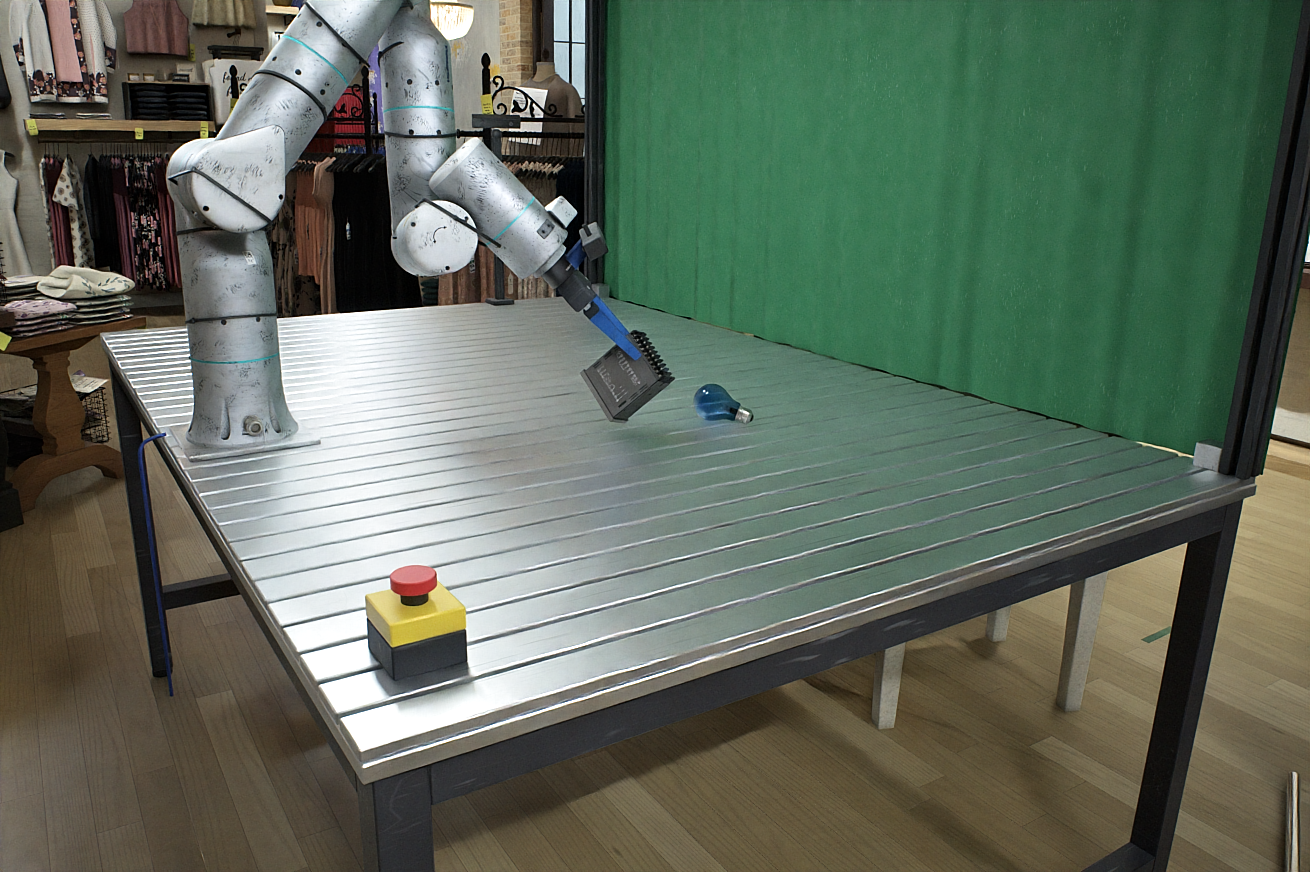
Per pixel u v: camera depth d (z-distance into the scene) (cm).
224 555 124.1
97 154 721.5
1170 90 147.5
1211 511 140.6
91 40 678.3
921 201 190.3
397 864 81.2
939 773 218.3
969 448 154.1
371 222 553.2
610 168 282.4
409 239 137.9
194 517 353.0
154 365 197.0
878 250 201.7
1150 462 149.7
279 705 238.8
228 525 118.4
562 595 102.3
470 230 140.4
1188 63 144.2
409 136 144.7
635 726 91.4
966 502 131.0
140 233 709.5
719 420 166.5
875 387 190.9
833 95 204.7
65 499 367.1
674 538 117.4
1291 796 207.0
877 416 170.9
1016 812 205.7
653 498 130.6
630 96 268.4
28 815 197.8
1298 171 130.0
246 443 144.9
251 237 143.4
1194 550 147.7
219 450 143.1
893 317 200.2
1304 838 198.4
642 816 202.7
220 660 258.4
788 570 109.3
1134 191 154.1
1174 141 147.5
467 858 189.7
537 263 144.3
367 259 551.5
